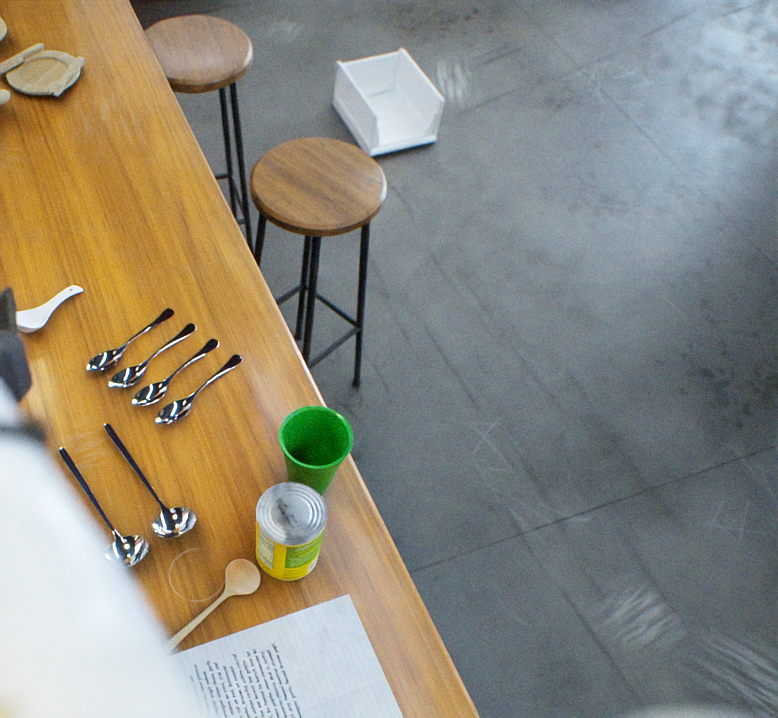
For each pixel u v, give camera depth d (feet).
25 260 3.280
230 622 2.444
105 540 2.591
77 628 0.440
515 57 10.248
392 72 9.518
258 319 3.118
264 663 2.375
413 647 2.408
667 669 5.923
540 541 6.488
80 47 4.123
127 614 0.484
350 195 5.039
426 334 7.681
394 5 10.896
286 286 8.007
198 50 5.898
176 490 2.696
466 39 10.461
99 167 3.605
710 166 9.100
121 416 2.859
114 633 0.457
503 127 9.452
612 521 6.595
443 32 10.546
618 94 9.835
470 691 5.819
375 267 8.166
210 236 3.369
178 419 2.814
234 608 2.469
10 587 0.434
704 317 7.839
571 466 6.883
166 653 0.492
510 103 9.711
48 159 3.632
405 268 8.162
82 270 3.253
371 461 6.889
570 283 8.072
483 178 8.944
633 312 7.865
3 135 3.723
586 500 6.701
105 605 0.471
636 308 7.895
